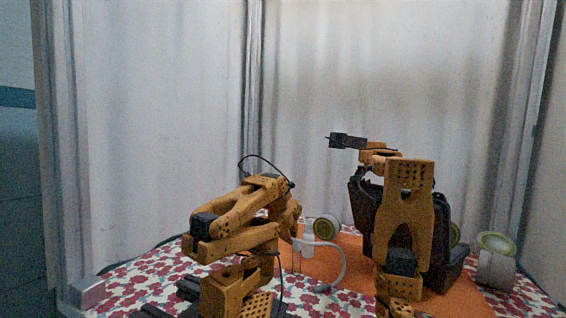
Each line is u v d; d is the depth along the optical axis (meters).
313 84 0.814
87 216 0.397
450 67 0.660
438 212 0.376
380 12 0.719
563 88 0.488
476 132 0.644
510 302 0.437
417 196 0.266
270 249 0.352
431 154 0.688
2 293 0.727
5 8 0.681
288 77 0.862
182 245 0.273
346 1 0.753
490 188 0.634
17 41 0.707
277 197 0.356
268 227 0.334
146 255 0.542
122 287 0.429
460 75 0.642
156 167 0.577
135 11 0.488
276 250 0.367
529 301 0.442
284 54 0.857
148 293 0.416
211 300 0.295
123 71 0.478
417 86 0.697
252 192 0.354
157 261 0.519
